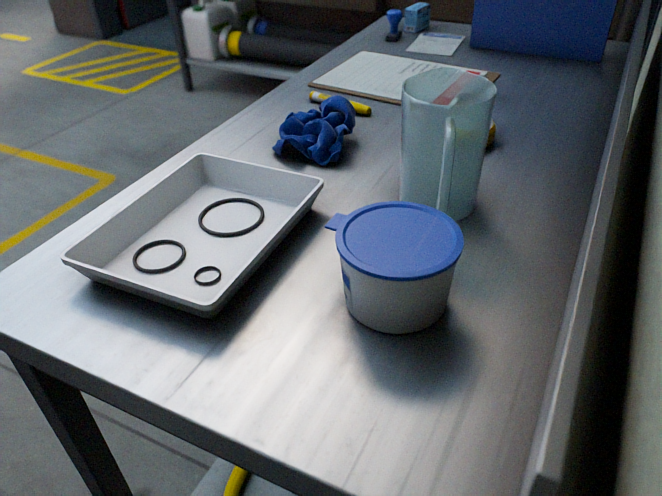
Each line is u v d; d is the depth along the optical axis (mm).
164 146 2808
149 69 3714
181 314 577
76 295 605
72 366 526
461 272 620
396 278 488
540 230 680
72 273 635
